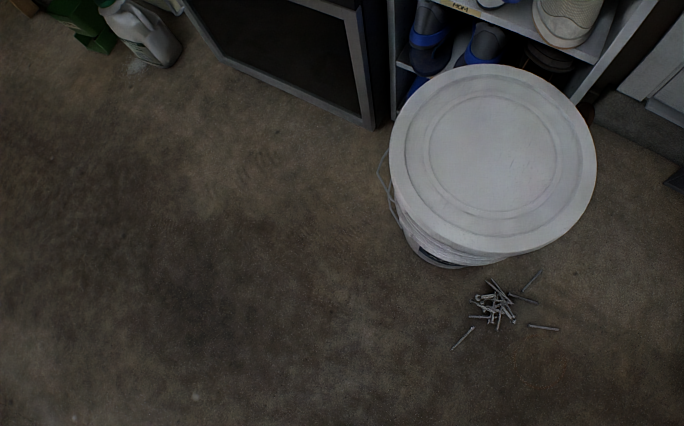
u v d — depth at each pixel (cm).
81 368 103.9
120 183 119.6
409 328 96.0
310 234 106.4
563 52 60.7
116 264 111.7
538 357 89.9
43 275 114.3
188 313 104.6
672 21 65.8
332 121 115.5
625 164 100.1
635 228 95.0
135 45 118.7
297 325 99.9
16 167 128.6
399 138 58.1
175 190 116.0
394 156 57.4
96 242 114.8
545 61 61.7
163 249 111.0
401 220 70.9
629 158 100.4
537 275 94.6
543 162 54.7
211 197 113.7
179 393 98.6
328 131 114.7
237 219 110.5
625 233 95.1
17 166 128.7
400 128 58.5
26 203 123.2
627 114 93.9
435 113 59.1
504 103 58.1
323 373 95.6
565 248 96.3
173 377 100.0
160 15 138.7
